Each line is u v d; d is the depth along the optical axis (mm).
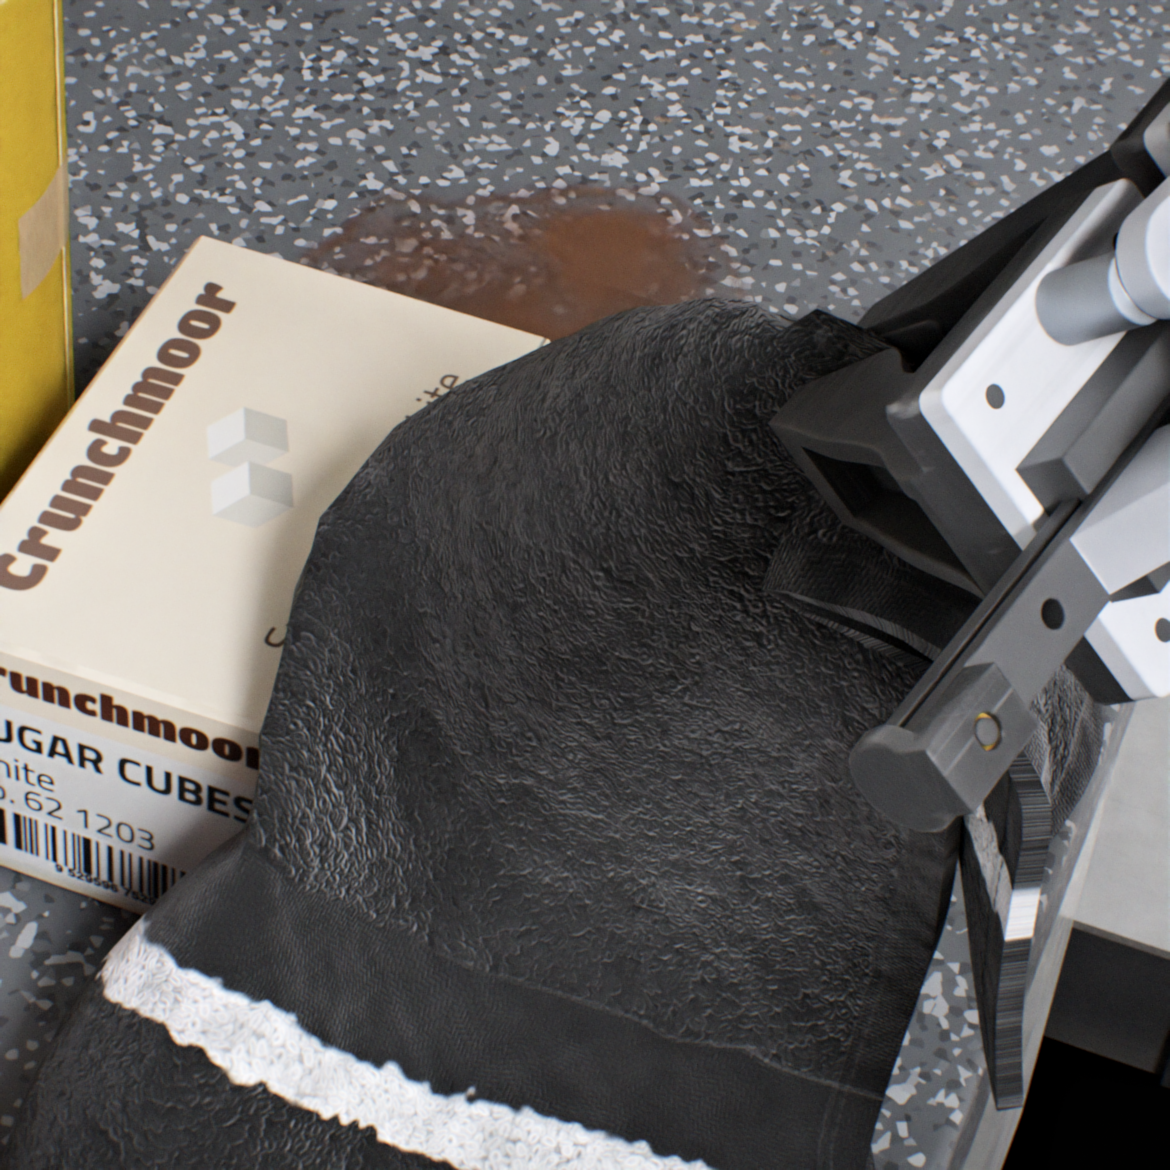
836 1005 556
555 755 542
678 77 788
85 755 576
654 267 738
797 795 527
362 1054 546
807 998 557
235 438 604
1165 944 1682
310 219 741
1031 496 393
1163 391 396
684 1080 560
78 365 702
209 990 530
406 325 630
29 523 586
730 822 538
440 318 632
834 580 475
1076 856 668
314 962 539
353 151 759
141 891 595
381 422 610
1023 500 392
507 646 534
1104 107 793
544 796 549
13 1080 573
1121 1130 1710
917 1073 589
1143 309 389
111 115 762
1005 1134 1558
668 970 559
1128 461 389
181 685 561
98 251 728
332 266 731
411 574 548
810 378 473
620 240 743
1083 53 808
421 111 772
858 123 781
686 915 554
